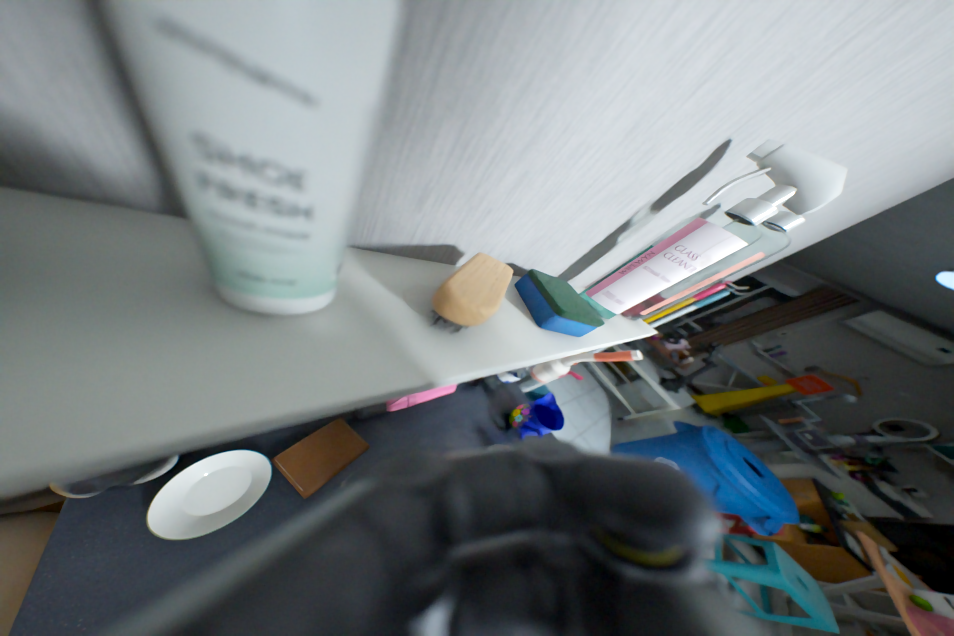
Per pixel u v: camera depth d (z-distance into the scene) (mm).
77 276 78
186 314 85
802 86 185
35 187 94
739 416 3464
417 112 115
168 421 63
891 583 1099
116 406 60
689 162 220
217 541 275
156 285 88
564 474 59
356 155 63
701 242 233
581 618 51
